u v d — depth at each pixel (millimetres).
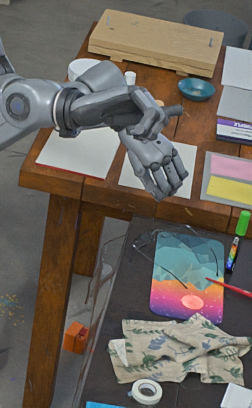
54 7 4492
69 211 1995
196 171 1937
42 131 2019
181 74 2284
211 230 1930
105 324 1581
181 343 1549
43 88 1382
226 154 2001
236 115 2139
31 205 3149
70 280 2153
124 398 1447
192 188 1884
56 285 2126
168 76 2275
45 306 2172
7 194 3191
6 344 2603
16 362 2549
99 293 2808
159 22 2409
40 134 2008
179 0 4688
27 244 2975
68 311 2733
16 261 2902
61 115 1361
